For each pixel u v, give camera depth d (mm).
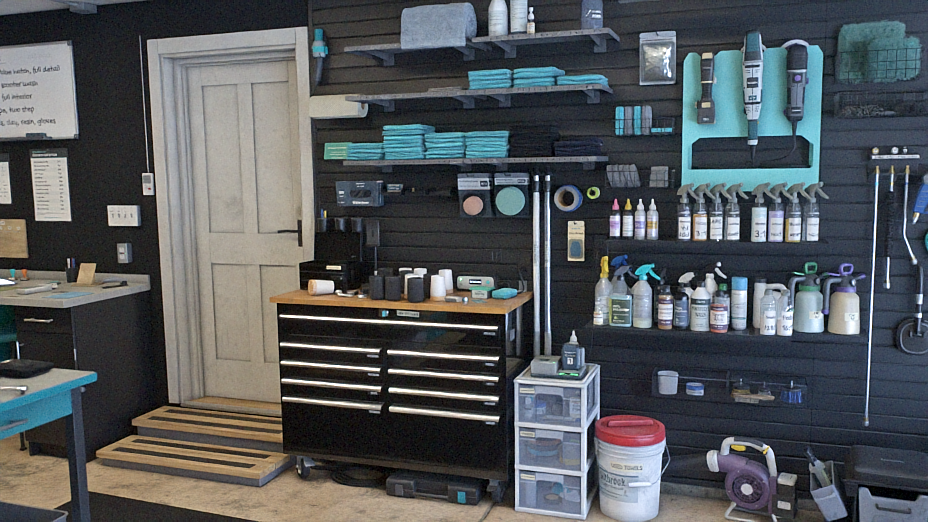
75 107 4744
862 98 3344
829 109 3390
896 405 3437
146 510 3700
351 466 4186
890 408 3447
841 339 3323
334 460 4305
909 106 3113
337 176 4211
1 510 2897
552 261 3874
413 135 3732
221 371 4809
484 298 3719
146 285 4702
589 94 3614
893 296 3392
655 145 3648
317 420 3898
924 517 2995
